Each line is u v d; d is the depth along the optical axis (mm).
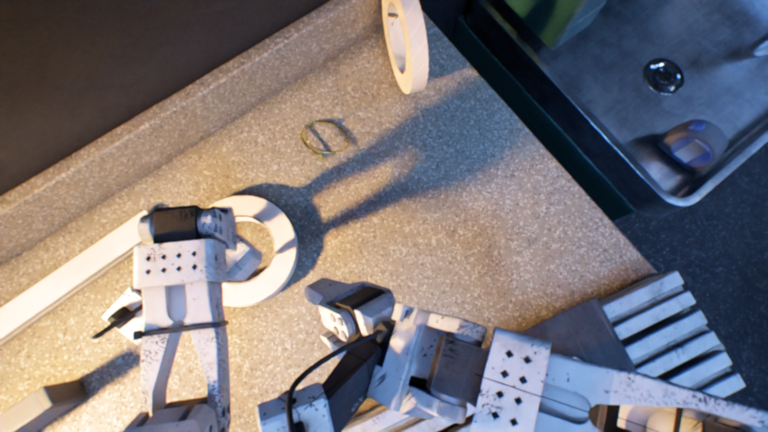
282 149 534
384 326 265
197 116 488
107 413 453
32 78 349
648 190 613
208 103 482
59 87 370
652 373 448
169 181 518
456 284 502
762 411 195
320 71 564
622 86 682
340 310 286
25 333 469
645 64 694
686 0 728
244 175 524
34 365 461
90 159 438
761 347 1398
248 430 455
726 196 1523
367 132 545
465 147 546
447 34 770
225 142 533
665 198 600
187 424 250
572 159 712
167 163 523
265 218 493
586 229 526
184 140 508
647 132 664
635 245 1464
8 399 452
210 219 300
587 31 704
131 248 486
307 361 474
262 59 479
